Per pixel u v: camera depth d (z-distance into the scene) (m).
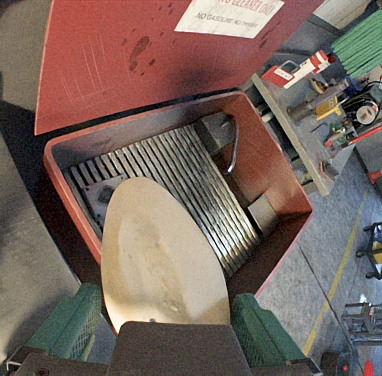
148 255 0.146
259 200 0.997
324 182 1.010
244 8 0.464
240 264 0.820
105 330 0.367
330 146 1.180
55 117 0.421
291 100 1.122
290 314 1.889
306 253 2.305
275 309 1.814
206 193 0.848
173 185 0.789
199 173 0.868
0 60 0.340
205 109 0.859
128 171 0.707
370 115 1.924
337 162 1.194
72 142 0.495
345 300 2.464
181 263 0.141
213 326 0.065
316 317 2.070
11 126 0.520
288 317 1.864
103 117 0.784
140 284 0.143
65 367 0.064
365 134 1.204
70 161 0.585
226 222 0.851
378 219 4.053
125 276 0.142
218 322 0.143
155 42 0.413
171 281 0.137
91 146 0.579
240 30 0.540
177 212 0.163
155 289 0.142
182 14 0.385
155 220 0.150
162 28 0.390
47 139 0.688
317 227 2.594
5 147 0.375
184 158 0.853
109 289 0.143
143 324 0.062
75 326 0.101
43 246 0.362
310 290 2.149
